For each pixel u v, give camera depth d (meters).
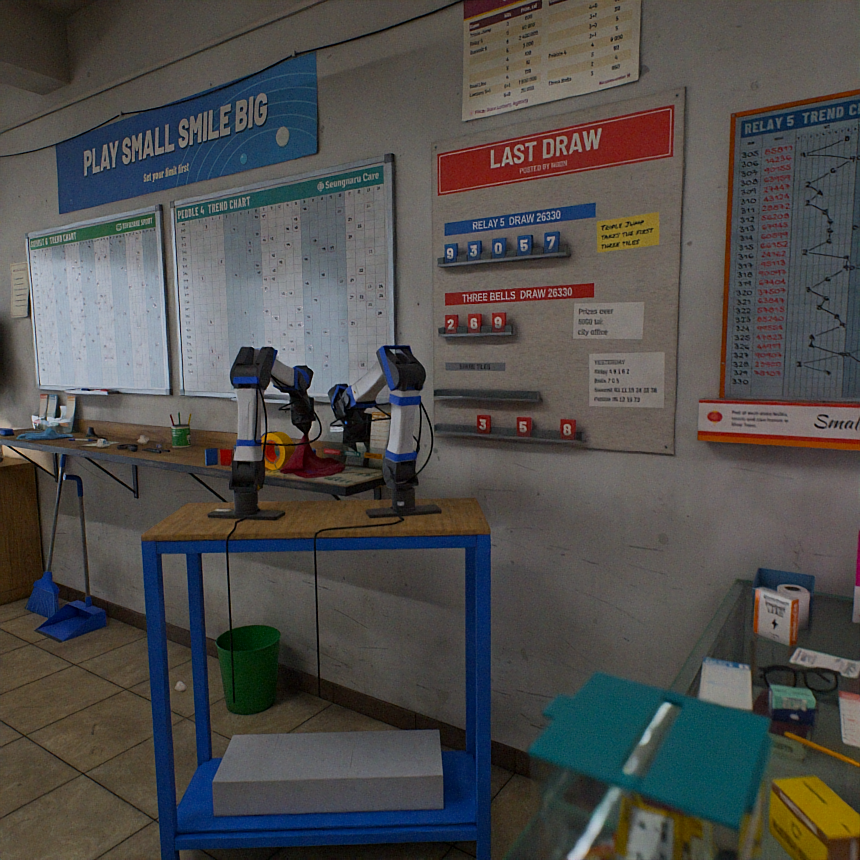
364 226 2.295
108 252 3.170
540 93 1.903
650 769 0.494
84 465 3.523
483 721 1.704
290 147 2.466
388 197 2.221
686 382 1.767
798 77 1.556
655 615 1.879
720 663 1.259
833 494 1.603
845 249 1.532
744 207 1.639
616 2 1.765
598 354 1.884
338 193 2.344
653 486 1.844
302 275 2.481
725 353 1.696
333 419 2.490
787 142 1.574
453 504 1.905
